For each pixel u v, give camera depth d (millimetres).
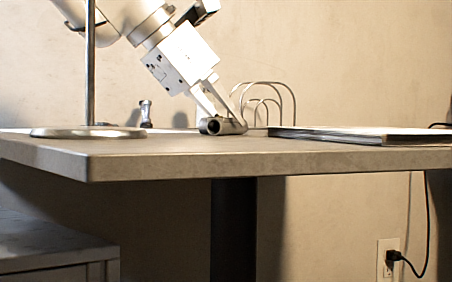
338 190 1629
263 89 1512
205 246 1461
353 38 1626
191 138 915
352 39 1625
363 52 1643
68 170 625
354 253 1663
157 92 1389
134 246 1382
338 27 1603
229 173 650
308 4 1558
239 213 1031
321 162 702
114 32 1003
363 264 1679
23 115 1261
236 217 1030
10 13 1240
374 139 796
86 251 766
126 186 1367
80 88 1311
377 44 1663
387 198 1705
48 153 678
